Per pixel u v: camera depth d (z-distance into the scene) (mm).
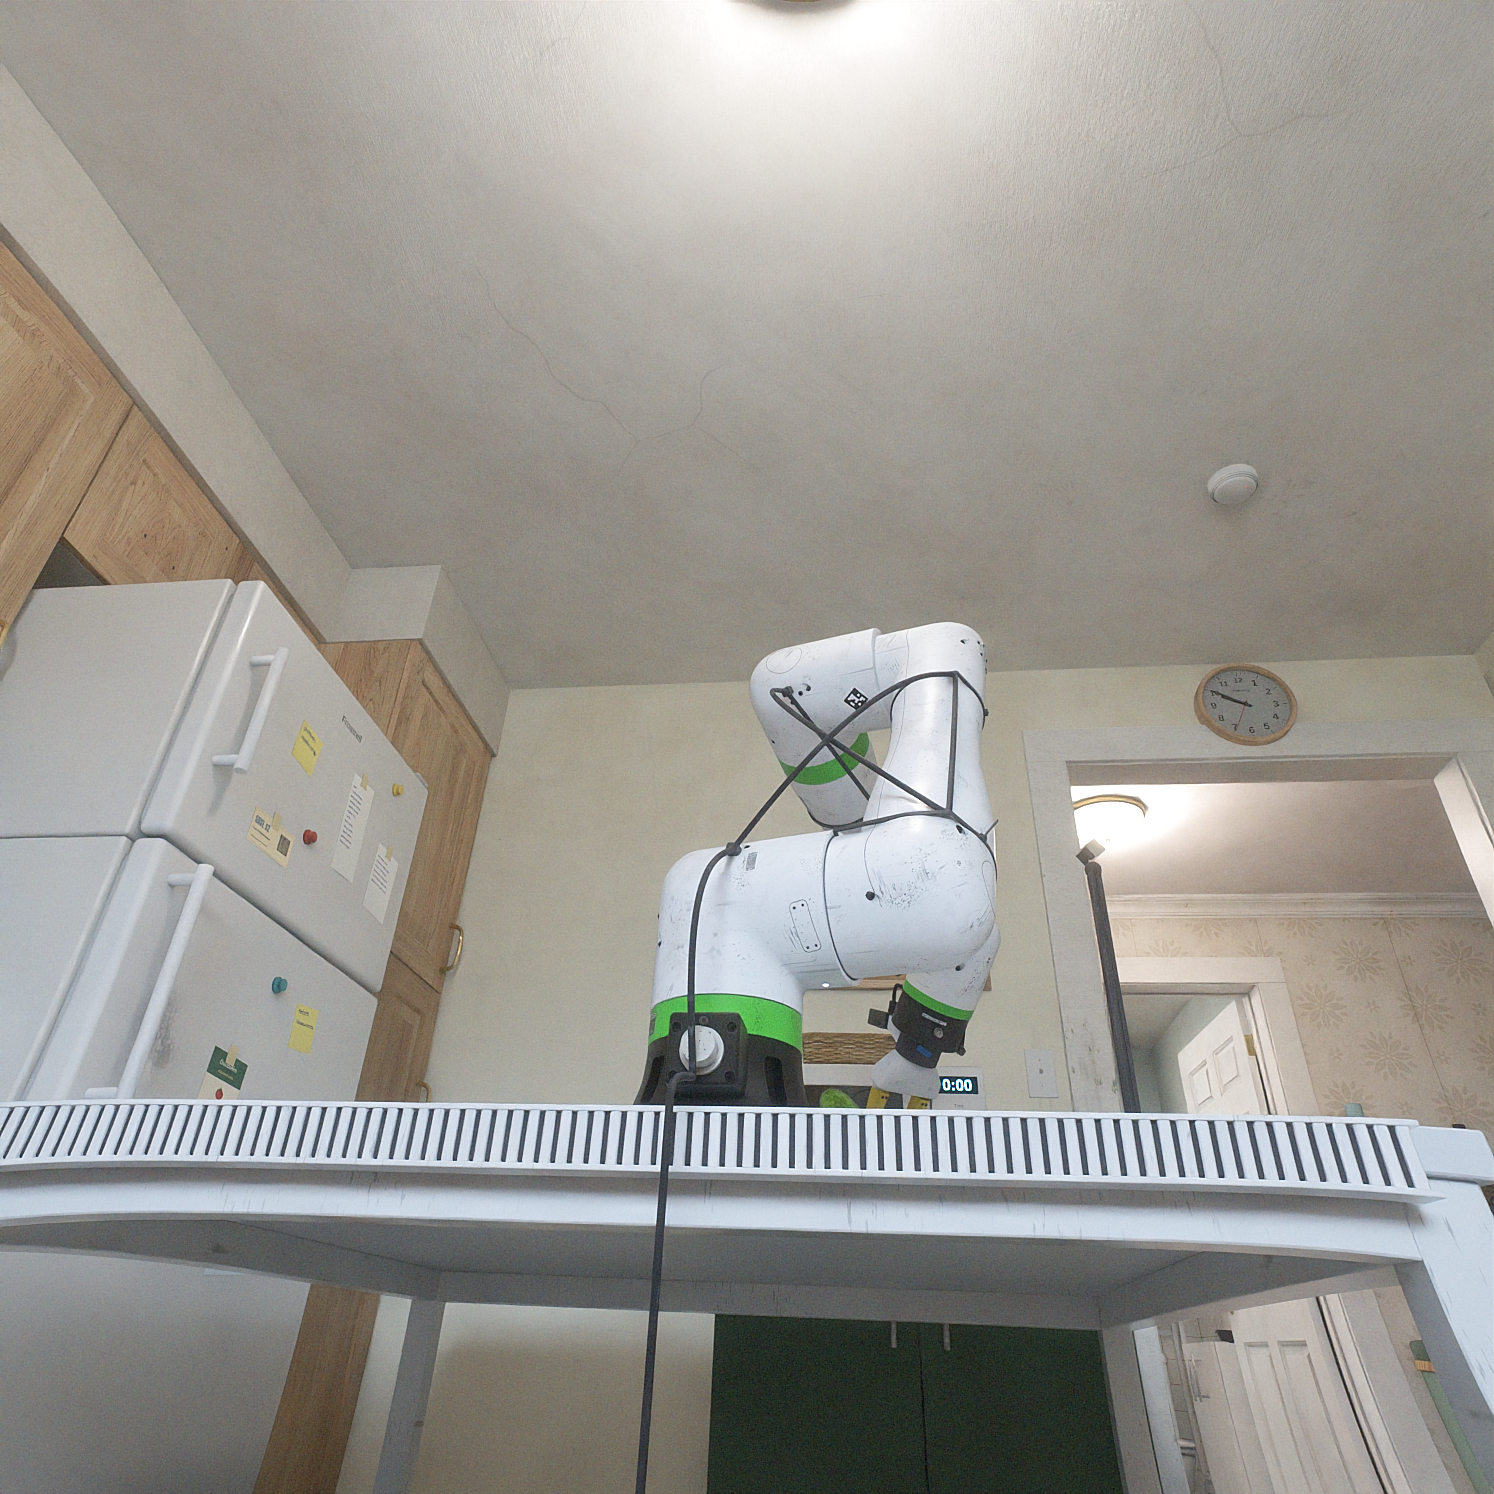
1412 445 2323
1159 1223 692
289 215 1965
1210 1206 693
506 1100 2599
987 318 2092
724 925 863
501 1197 758
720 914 868
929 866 824
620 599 2906
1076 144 1791
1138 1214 697
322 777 1905
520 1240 1342
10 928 1420
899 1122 715
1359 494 2454
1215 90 1712
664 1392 2214
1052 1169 683
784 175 1860
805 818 2931
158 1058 1447
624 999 2704
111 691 1640
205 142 1857
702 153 1832
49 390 1830
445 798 2816
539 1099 2590
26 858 1481
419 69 1733
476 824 3029
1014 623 2924
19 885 1457
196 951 1535
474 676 3016
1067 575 2743
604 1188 752
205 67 1755
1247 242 1930
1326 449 2342
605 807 3034
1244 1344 4431
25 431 1776
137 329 2021
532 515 2633
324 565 2698
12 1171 821
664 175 1869
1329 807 3753
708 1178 731
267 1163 760
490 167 1870
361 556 2799
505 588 2888
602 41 1684
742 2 1627
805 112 1765
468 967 2810
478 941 2849
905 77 1711
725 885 880
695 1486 2121
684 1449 2156
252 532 2383
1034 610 2872
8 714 1640
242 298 2125
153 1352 1441
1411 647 2941
